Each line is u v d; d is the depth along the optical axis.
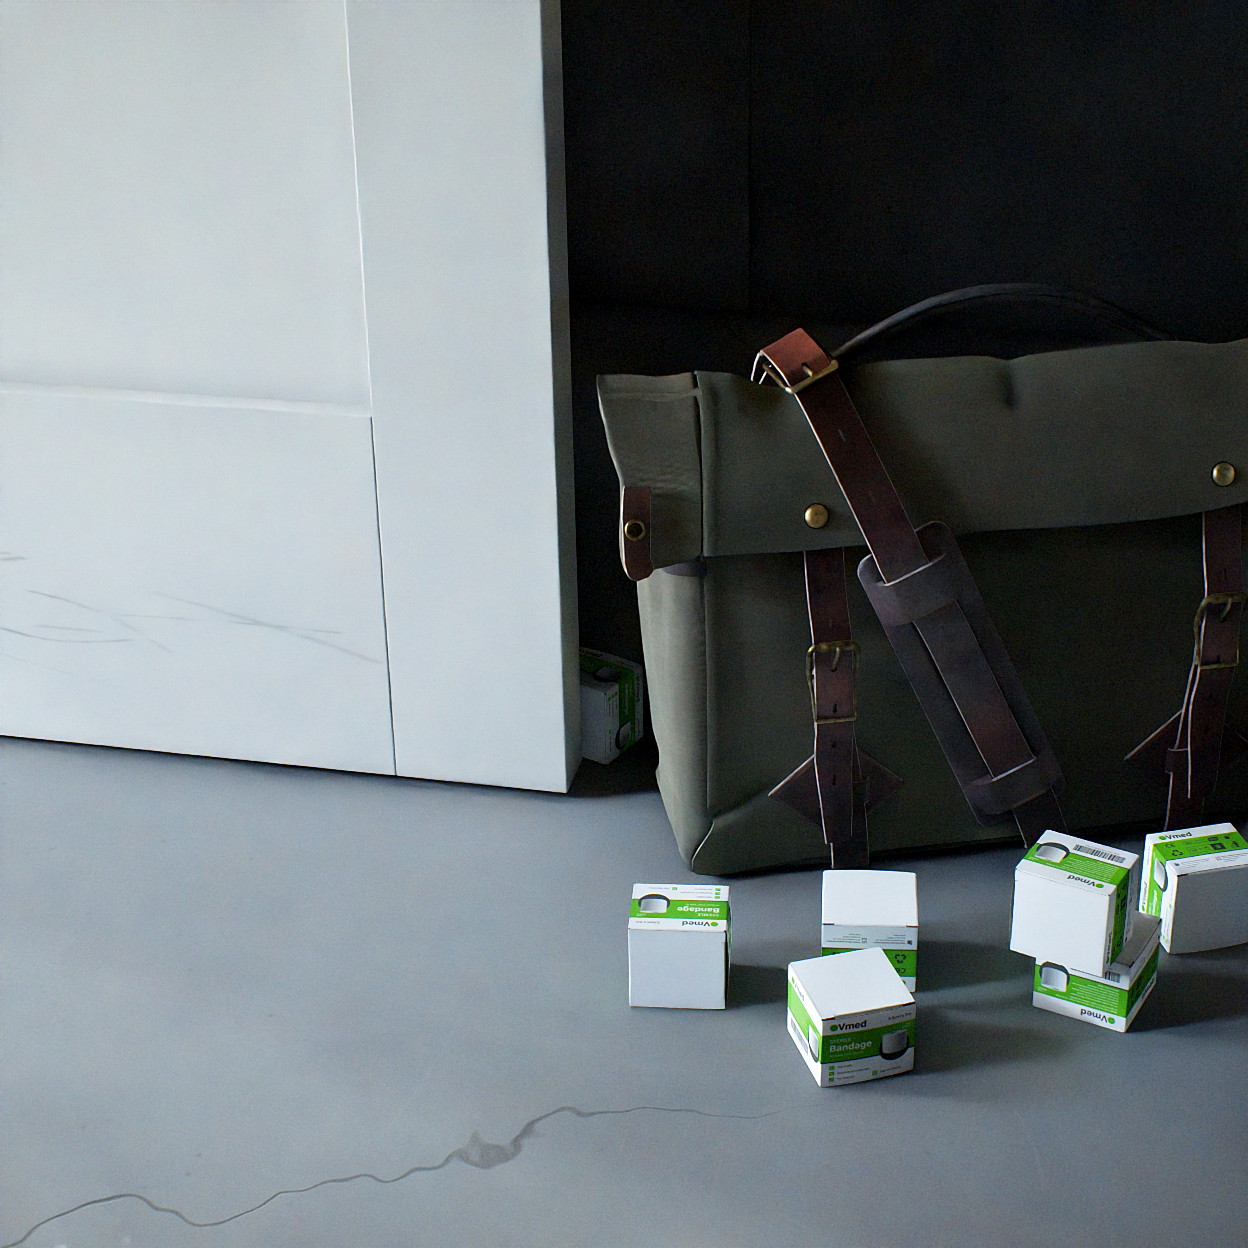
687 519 1.295
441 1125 1.212
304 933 1.359
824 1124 1.207
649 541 1.289
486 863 1.417
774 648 1.334
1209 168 2.032
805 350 1.305
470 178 1.303
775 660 1.337
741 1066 1.249
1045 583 1.345
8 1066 1.258
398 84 1.288
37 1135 1.209
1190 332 2.099
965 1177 1.171
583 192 2.170
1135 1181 1.165
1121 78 2.015
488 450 1.374
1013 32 2.019
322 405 1.396
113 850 1.436
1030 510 1.318
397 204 1.319
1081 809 1.412
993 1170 1.175
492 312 1.336
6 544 1.473
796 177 2.118
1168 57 1.999
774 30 2.065
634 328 2.160
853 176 2.106
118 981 1.322
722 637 1.327
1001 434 1.314
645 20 2.086
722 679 1.336
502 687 1.443
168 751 1.517
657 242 2.175
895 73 2.057
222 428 1.405
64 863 1.424
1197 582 1.359
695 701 1.341
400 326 1.351
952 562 1.311
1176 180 2.043
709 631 1.324
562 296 1.349
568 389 1.381
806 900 1.378
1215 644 1.357
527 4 1.253
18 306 1.413
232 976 1.324
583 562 1.757
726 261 2.168
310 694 1.475
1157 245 2.071
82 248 1.387
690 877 1.401
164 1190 1.172
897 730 1.367
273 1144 1.201
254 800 1.482
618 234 2.180
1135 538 1.345
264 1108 1.225
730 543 1.298
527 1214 1.153
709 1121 1.211
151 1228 1.149
